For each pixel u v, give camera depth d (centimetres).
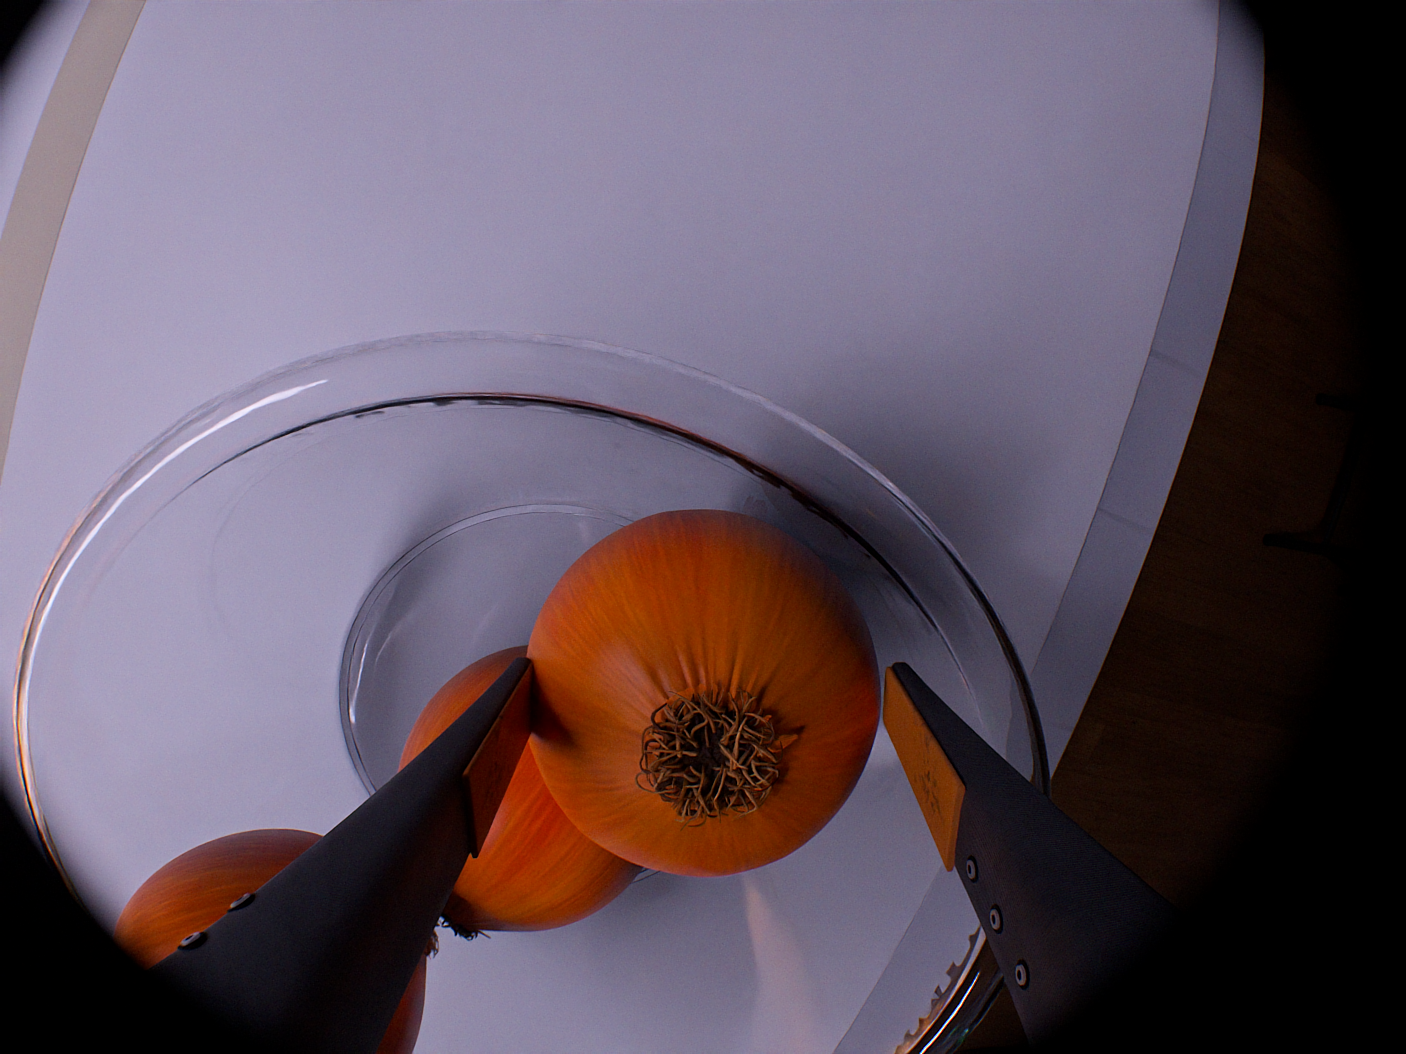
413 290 21.7
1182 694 117.5
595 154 21.5
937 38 21.4
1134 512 22.9
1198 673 117.3
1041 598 22.7
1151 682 117.2
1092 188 21.8
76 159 21.2
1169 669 117.1
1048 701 23.3
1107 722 117.6
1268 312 112.5
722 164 21.6
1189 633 116.6
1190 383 22.6
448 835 8.5
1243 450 114.3
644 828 10.9
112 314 21.6
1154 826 119.6
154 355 21.7
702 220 21.7
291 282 21.6
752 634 11.2
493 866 14.7
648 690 10.8
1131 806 119.1
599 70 21.3
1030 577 22.7
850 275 21.9
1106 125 21.6
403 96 21.3
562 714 11.7
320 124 21.3
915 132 21.6
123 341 21.7
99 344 21.7
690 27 21.2
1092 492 22.5
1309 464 114.8
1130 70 21.5
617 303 21.8
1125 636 116.4
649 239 21.7
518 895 14.7
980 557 22.6
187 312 21.7
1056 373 22.2
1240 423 113.9
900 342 22.1
